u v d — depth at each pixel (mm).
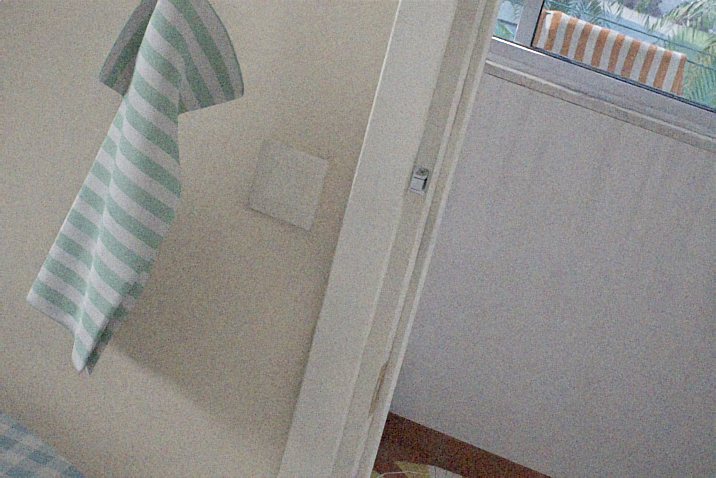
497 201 4080
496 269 4122
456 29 1883
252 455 2100
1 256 2145
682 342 4020
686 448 4081
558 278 4078
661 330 4029
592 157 3980
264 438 2089
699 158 3901
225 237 2039
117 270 1998
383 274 1974
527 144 4022
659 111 3935
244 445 2100
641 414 4096
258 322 2053
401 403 4290
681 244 3964
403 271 1973
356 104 1945
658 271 3997
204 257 2055
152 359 2112
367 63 1929
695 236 3949
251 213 2021
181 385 2108
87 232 2060
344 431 2048
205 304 2070
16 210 2121
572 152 3992
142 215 1975
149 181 1965
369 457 2087
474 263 4137
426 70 1895
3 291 2156
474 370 4205
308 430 2051
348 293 1991
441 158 1951
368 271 1976
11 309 2159
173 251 2066
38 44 2055
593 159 3980
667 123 3923
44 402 2178
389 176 1939
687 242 3958
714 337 3993
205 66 1967
